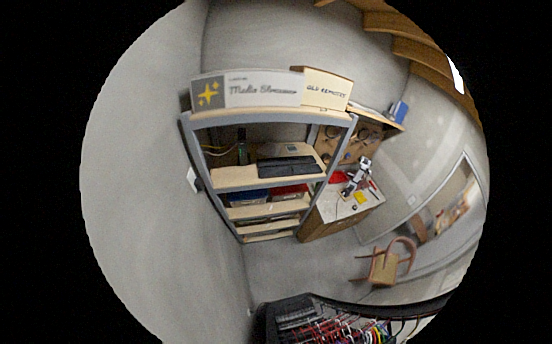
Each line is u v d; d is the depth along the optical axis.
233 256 1.001
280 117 0.442
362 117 0.968
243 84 0.342
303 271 1.428
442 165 0.516
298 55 0.513
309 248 1.670
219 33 0.281
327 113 0.480
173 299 0.123
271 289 1.213
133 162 0.136
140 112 0.130
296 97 0.430
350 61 0.552
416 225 1.569
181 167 0.392
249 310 0.741
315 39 0.424
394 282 0.840
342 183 1.376
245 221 1.195
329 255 1.608
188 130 0.363
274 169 0.753
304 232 1.484
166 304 0.086
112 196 0.065
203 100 0.333
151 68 0.093
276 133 0.930
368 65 0.564
